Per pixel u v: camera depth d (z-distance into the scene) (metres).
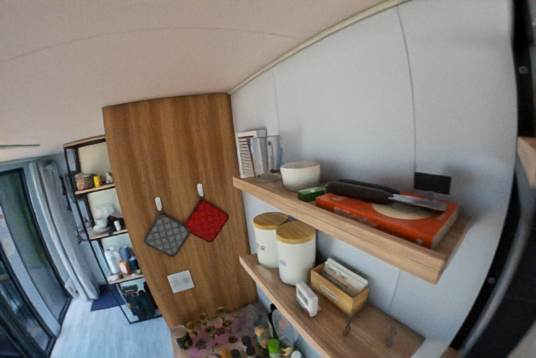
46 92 0.343
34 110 0.412
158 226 0.856
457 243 0.165
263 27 0.339
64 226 1.978
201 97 0.871
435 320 0.251
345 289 0.418
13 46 0.140
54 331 1.386
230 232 1.041
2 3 0.076
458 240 0.169
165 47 0.355
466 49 0.159
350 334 0.333
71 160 2.454
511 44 0.098
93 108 0.656
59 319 1.624
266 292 0.506
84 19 0.177
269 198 0.425
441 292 0.246
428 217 0.200
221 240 1.025
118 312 2.035
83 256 2.268
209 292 1.037
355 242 0.235
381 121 0.320
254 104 0.732
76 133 1.088
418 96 0.248
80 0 0.139
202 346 0.871
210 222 0.967
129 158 0.773
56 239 1.872
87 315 1.872
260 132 0.686
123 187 0.777
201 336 0.938
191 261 0.967
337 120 0.413
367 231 0.216
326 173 0.479
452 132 0.214
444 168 0.235
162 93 0.724
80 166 1.713
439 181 0.205
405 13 0.214
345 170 0.423
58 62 0.249
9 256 1.132
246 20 0.306
